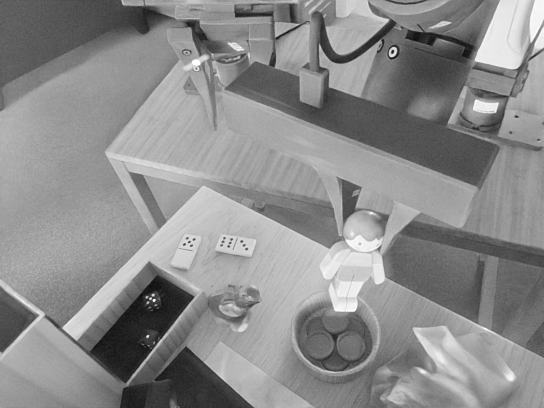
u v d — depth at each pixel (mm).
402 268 1381
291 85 220
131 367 501
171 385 457
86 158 1844
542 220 619
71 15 2101
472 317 1265
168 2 320
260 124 220
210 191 655
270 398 467
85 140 1914
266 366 489
